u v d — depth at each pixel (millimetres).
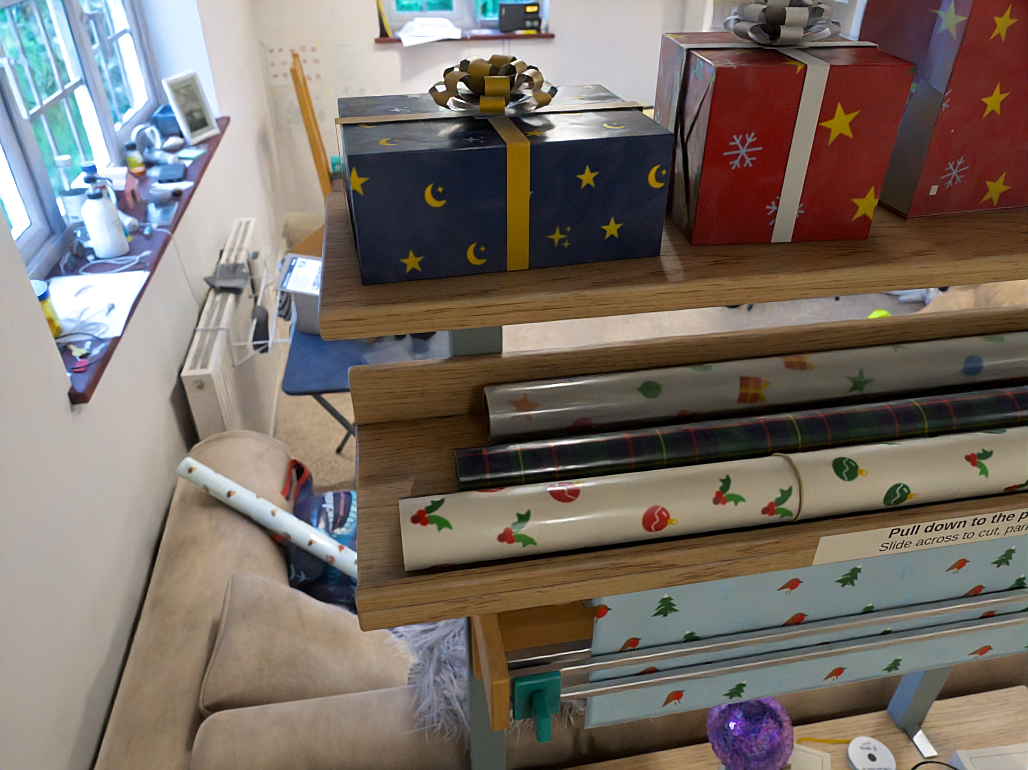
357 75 4082
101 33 2081
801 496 467
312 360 1877
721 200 426
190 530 1495
